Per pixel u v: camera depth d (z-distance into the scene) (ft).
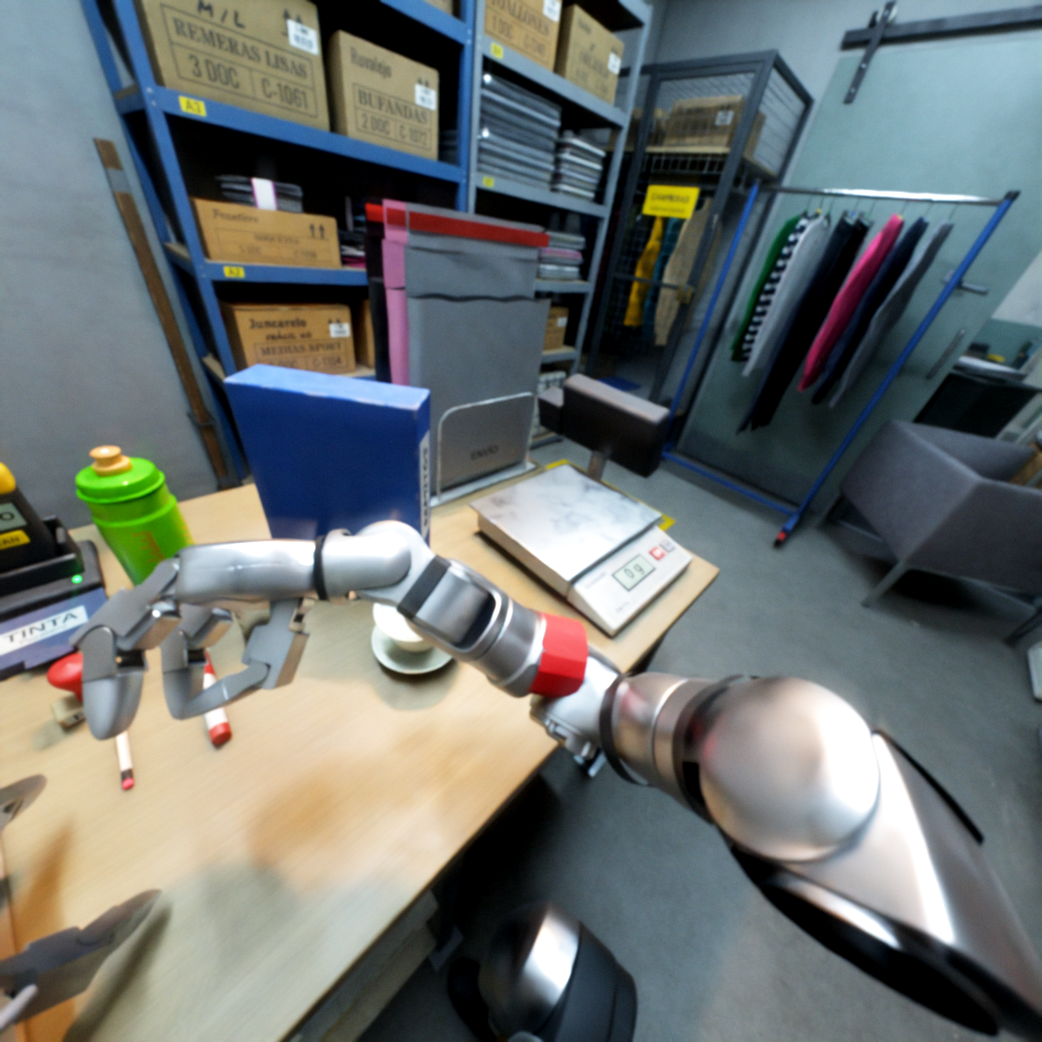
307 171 5.233
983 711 5.008
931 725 4.742
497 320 2.182
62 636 1.464
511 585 2.051
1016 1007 0.326
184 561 0.759
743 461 9.286
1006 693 5.294
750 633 5.546
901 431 6.392
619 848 3.363
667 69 6.275
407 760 1.333
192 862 1.065
